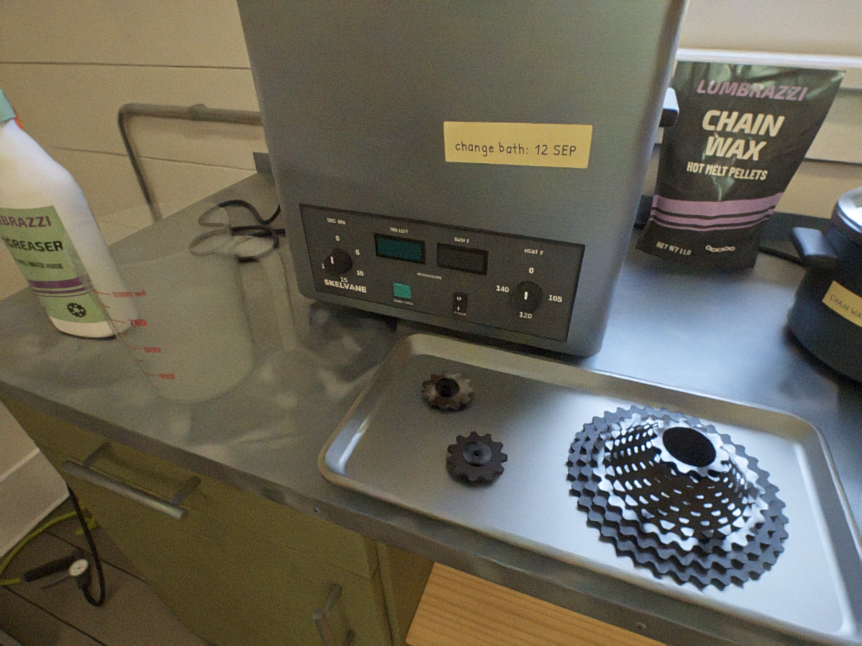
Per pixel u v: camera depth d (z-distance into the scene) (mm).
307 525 446
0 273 1123
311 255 479
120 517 670
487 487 338
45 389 427
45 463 1301
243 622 765
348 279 480
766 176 515
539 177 354
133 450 499
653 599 275
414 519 320
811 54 561
